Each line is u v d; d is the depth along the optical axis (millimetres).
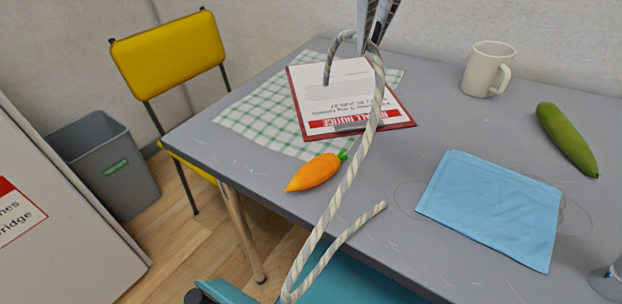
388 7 271
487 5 640
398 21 769
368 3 253
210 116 638
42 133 1194
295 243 1205
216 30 1044
